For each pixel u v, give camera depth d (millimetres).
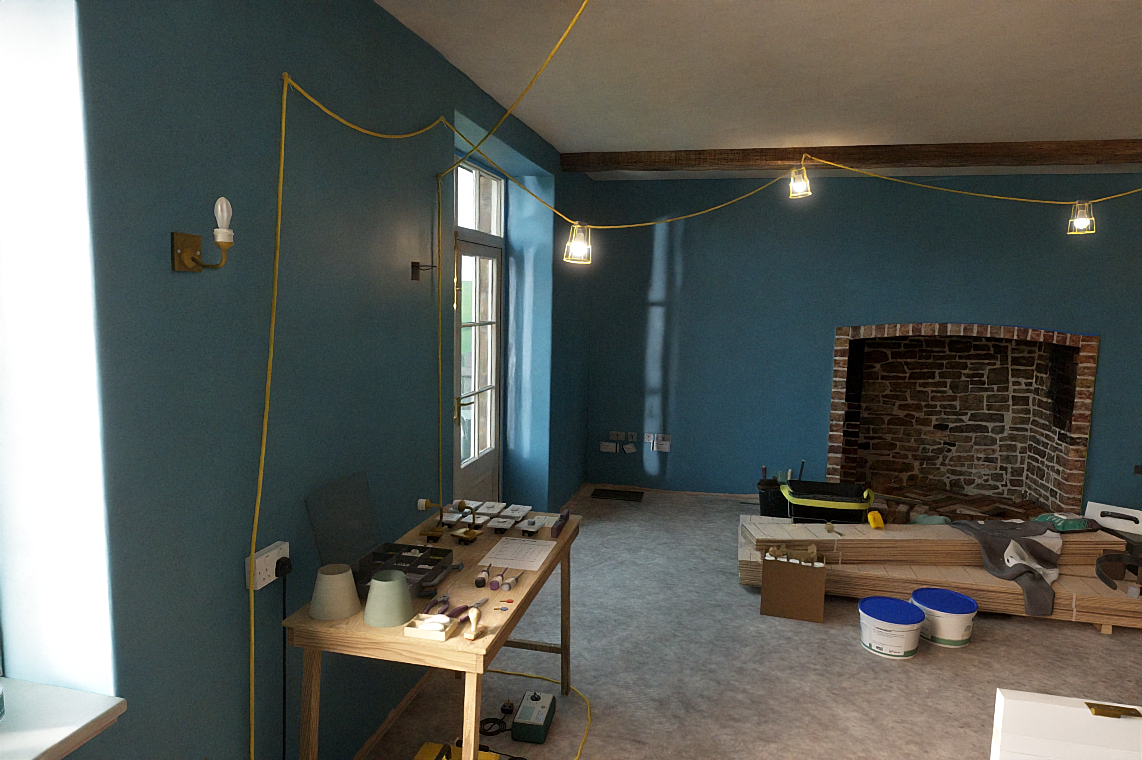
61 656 1592
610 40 2802
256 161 1930
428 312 3047
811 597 3891
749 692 3192
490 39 2820
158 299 1626
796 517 4596
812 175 5732
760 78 3242
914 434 6586
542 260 5053
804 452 6079
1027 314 5586
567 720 2952
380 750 2733
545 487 5231
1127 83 3197
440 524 2892
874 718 3014
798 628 3825
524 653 3494
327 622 2019
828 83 3294
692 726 2930
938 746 2834
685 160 4863
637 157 4933
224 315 1838
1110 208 5383
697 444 6278
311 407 2237
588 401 6456
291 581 2178
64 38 1417
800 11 2479
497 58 3046
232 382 1879
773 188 5907
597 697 3126
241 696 1976
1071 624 3945
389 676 2854
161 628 1682
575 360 5885
